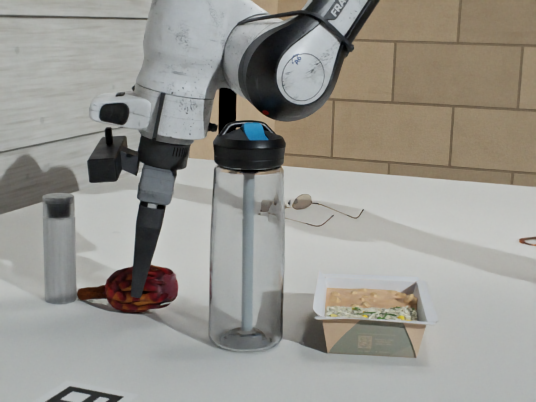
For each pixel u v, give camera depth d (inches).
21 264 49.41
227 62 38.20
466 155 116.23
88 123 81.87
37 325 39.79
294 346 38.00
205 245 54.53
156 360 36.07
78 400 32.13
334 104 121.12
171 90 37.43
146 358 36.26
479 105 114.53
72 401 32.03
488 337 39.67
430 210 66.37
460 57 114.27
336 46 36.40
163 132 37.88
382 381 34.52
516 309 43.69
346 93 120.27
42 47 74.07
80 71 79.81
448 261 52.22
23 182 73.91
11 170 72.23
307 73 35.66
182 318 41.19
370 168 120.98
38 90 74.09
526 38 111.11
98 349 37.11
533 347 38.57
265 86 35.65
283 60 35.31
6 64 69.79
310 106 36.47
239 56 37.00
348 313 38.32
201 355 36.72
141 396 32.62
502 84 113.09
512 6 111.00
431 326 40.93
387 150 119.73
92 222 59.86
